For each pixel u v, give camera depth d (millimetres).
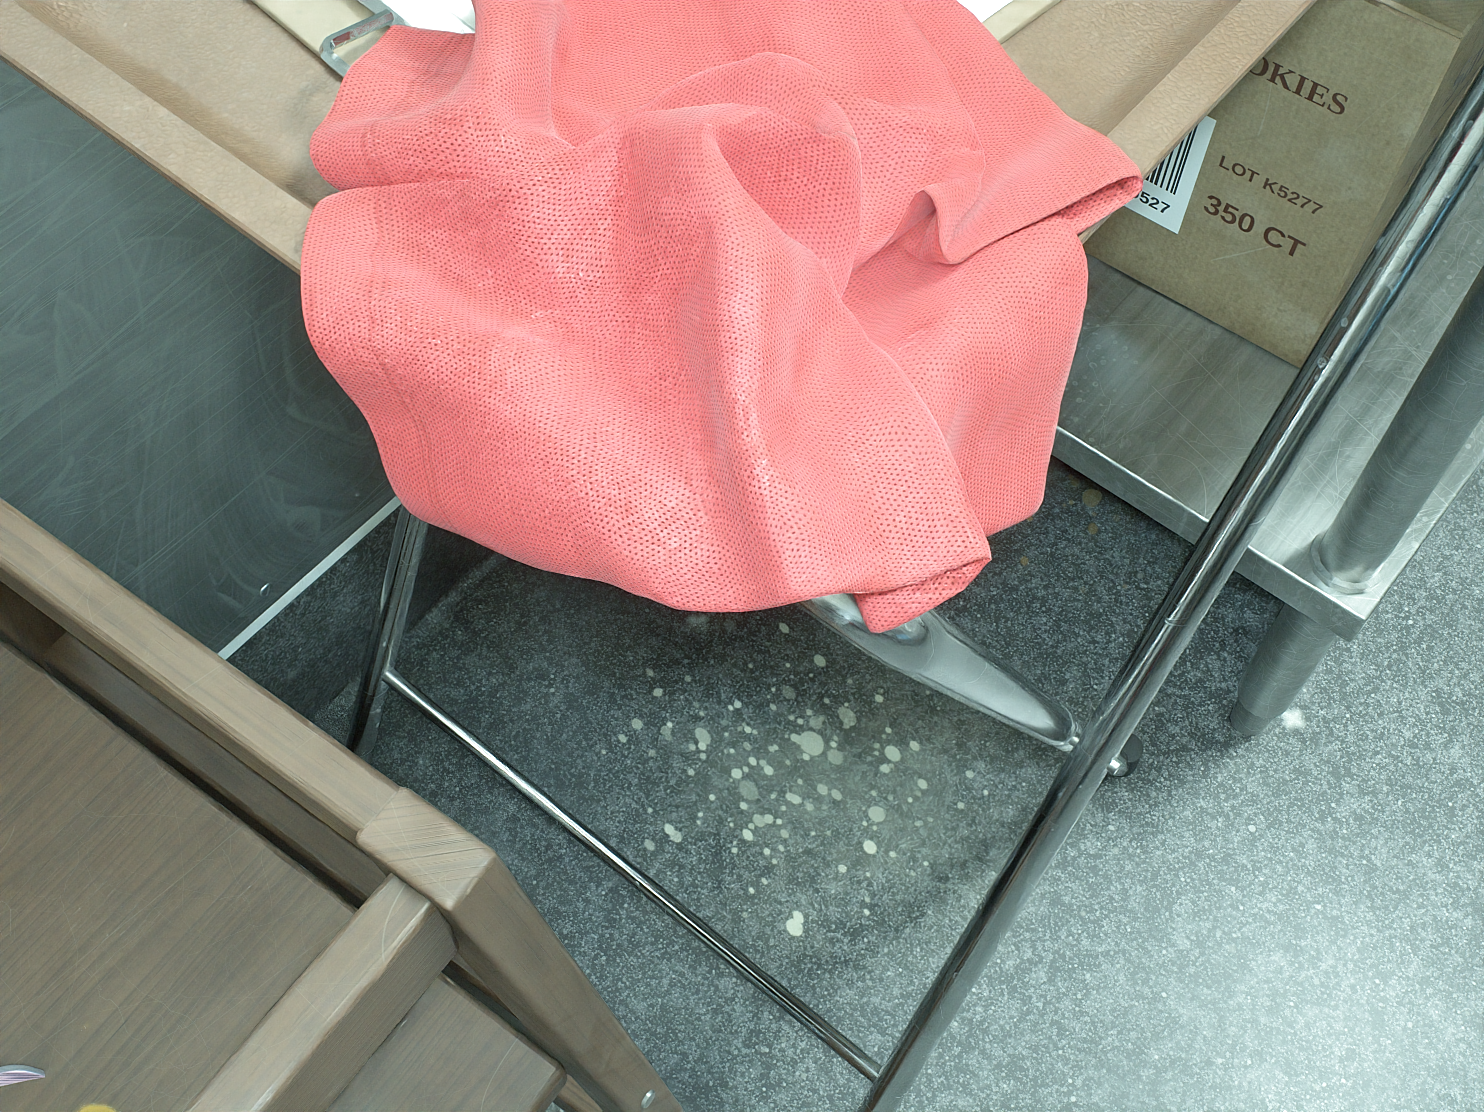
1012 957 1184
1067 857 1224
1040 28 534
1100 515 1383
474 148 448
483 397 428
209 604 1086
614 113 498
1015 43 530
